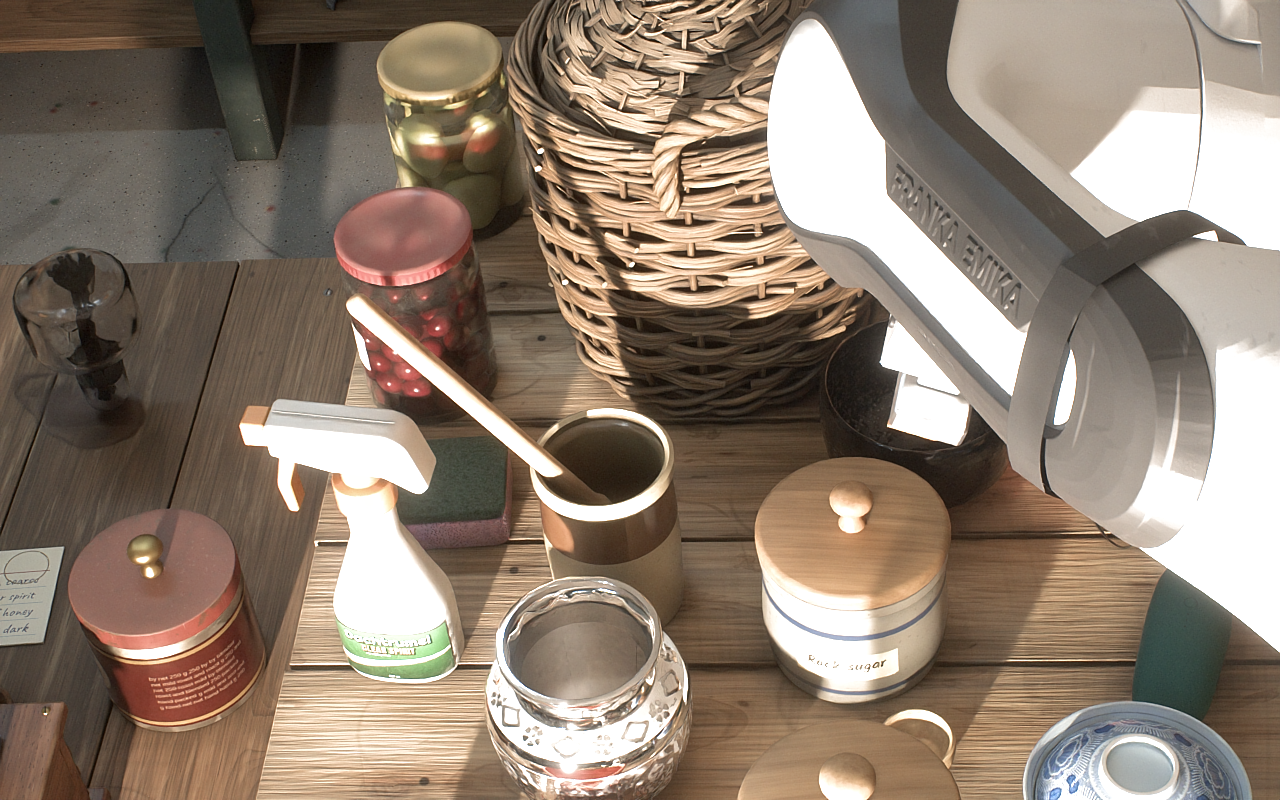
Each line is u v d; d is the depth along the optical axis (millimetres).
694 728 1245
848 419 1369
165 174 3053
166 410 1581
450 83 1475
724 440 1402
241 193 3010
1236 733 1214
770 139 682
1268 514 487
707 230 1282
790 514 1218
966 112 607
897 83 620
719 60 1263
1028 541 1323
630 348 1418
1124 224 543
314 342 1621
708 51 1261
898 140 608
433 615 1246
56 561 1483
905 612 1197
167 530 1366
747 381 1391
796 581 1185
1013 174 569
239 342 1627
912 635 1211
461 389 1164
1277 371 488
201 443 1555
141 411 1582
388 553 1218
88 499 1525
